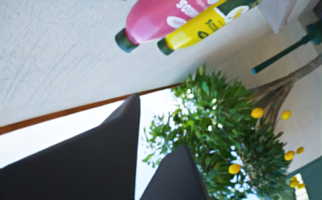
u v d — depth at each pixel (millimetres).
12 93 514
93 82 851
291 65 2392
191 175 76
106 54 676
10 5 256
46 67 520
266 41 2472
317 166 2419
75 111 1018
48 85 625
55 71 573
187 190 72
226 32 1226
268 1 361
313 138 2394
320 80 2252
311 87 2321
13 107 592
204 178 1792
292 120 2492
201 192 68
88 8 403
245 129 1674
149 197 81
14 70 429
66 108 955
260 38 2266
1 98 492
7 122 658
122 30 348
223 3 392
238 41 1730
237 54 2577
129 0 458
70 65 598
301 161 2501
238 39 1642
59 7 345
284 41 2374
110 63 768
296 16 2028
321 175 2401
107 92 1110
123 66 876
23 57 411
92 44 562
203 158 2050
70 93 811
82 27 457
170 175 83
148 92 1684
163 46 491
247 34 1628
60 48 482
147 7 287
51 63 519
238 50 2272
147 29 308
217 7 399
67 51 516
